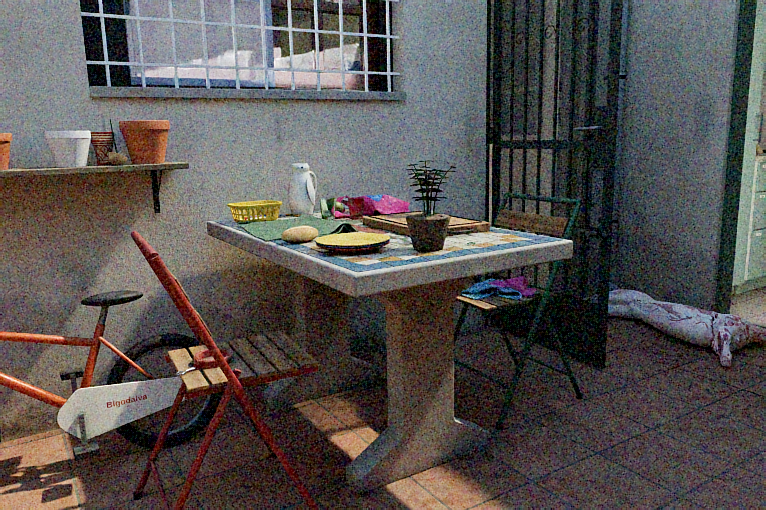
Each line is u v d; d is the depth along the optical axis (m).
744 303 3.733
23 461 2.082
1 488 1.922
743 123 3.219
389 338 1.896
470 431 2.047
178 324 2.493
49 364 2.261
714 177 3.264
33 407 2.254
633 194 3.695
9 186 2.110
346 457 2.058
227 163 2.500
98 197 2.264
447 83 3.022
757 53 3.570
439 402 1.954
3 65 2.050
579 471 1.940
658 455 2.024
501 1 3.064
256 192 2.584
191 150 2.417
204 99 2.414
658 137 3.511
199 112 2.411
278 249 1.840
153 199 2.366
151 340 2.107
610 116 2.542
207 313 2.550
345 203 2.597
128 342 2.399
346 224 2.101
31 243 2.171
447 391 1.965
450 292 1.910
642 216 3.661
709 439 2.120
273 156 2.600
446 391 1.963
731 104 3.178
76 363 2.310
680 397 2.455
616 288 3.784
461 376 2.719
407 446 1.911
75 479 1.963
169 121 2.357
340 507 1.782
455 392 2.553
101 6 2.214
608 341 3.122
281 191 2.643
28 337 1.920
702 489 1.828
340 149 2.764
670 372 2.708
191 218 2.456
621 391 2.524
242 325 2.640
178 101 2.363
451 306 1.920
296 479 1.661
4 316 2.161
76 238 2.246
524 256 1.742
